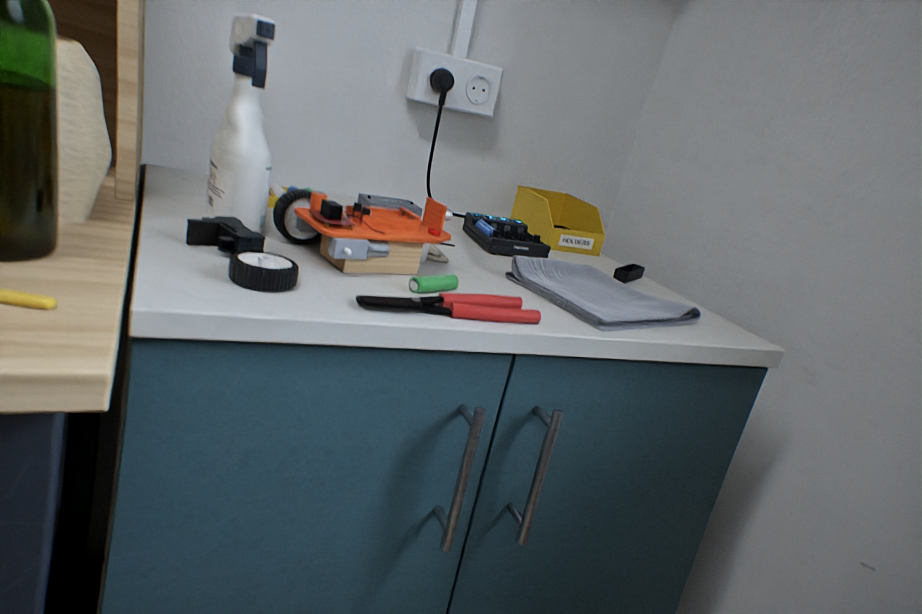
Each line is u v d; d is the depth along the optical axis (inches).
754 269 41.95
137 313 21.50
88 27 37.43
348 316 24.70
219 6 39.72
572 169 52.02
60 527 45.19
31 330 18.83
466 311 26.92
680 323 33.17
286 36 41.43
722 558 42.96
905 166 34.87
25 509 20.24
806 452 38.24
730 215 43.93
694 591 44.88
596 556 34.65
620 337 29.49
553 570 33.88
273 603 28.27
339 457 26.76
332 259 30.40
